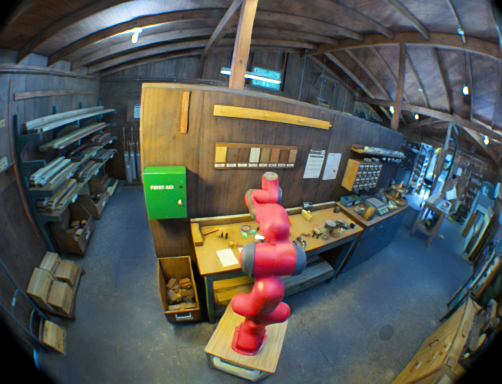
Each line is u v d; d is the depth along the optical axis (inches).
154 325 43.73
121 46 67.20
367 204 80.17
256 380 28.13
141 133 41.38
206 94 44.57
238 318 33.23
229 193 58.44
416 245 100.52
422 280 66.78
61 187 54.73
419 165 196.95
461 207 142.41
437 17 30.18
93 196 94.84
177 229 55.72
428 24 41.20
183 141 46.83
